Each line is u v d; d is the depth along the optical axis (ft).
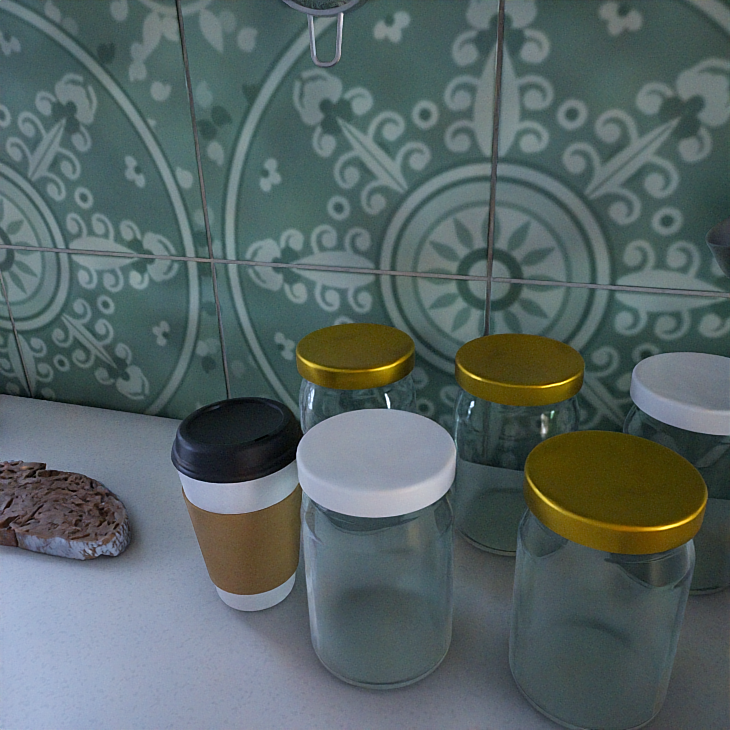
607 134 1.273
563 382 1.184
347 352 1.321
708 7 1.147
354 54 1.352
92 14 1.483
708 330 1.362
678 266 1.330
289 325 1.657
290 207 1.528
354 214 1.489
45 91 1.596
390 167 1.423
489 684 1.079
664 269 1.340
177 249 1.664
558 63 1.249
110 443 1.771
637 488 0.901
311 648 1.154
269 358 1.715
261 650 1.154
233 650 1.156
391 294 1.541
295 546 1.212
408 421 1.078
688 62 1.188
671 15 1.167
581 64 1.239
